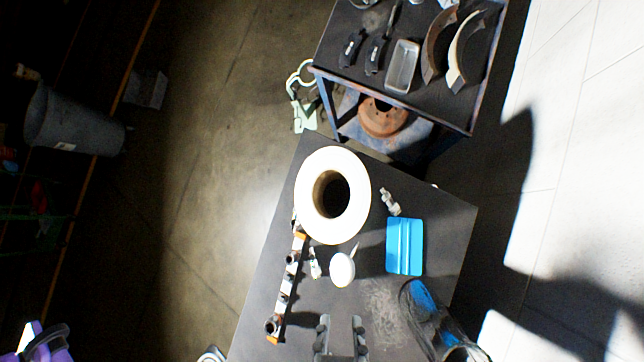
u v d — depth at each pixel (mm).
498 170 515
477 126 737
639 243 192
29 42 3444
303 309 434
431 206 396
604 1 324
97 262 2025
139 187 1982
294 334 432
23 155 2871
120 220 2002
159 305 1725
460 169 769
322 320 244
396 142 1114
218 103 1838
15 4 3796
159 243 1813
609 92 275
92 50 2649
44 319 2182
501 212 449
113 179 2119
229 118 1780
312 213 347
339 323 411
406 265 388
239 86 1799
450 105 586
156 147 1988
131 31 2422
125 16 2519
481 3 599
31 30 3521
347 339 403
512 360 296
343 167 344
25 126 1471
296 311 437
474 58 584
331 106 953
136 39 2362
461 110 576
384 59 658
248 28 1871
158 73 1948
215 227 1670
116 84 2348
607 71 287
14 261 2554
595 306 214
